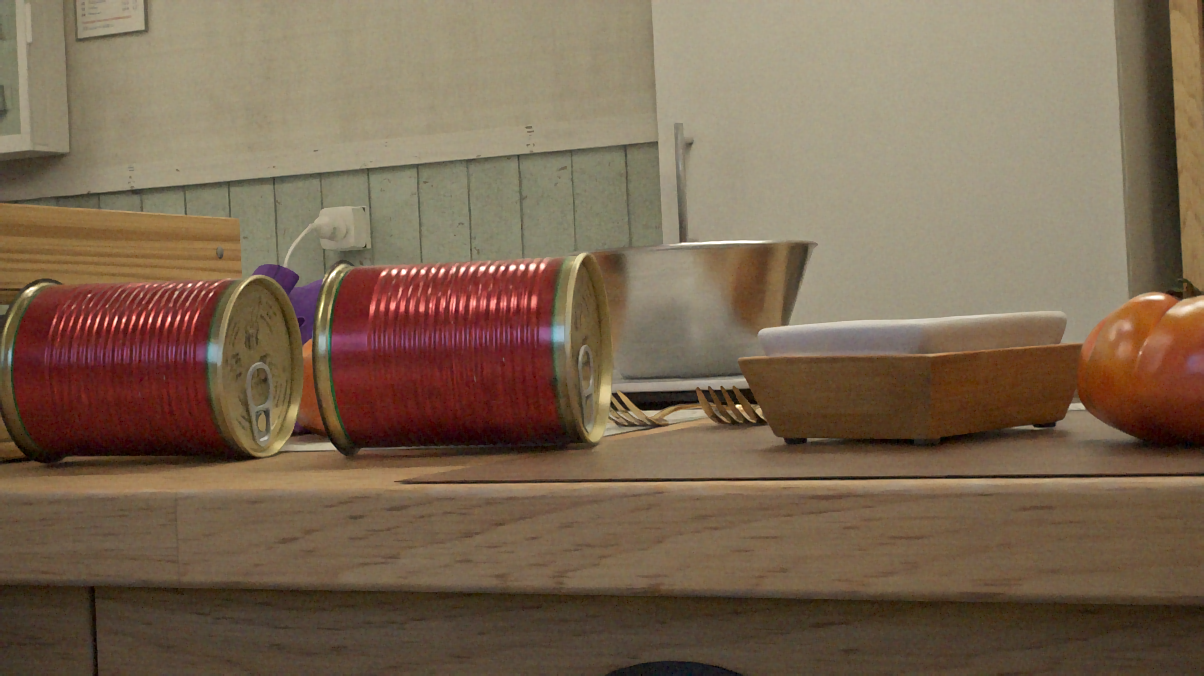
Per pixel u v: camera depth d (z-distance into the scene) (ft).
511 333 2.663
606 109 9.839
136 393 2.831
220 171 10.816
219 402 2.796
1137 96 7.542
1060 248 7.230
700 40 7.841
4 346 2.897
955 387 2.429
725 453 2.470
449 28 10.225
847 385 2.477
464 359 2.677
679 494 2.072
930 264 7.442
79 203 11.282
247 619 2.430
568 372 2.641
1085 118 7.187
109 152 11.191
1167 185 8.222
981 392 2.478
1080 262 7.199
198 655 2.462
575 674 2.235
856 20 7.560
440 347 2.684
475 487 2.186
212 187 10.877
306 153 10.572
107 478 2.614
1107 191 7.155
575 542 2.125
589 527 2.117
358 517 2.244
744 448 2.549
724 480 2.098
